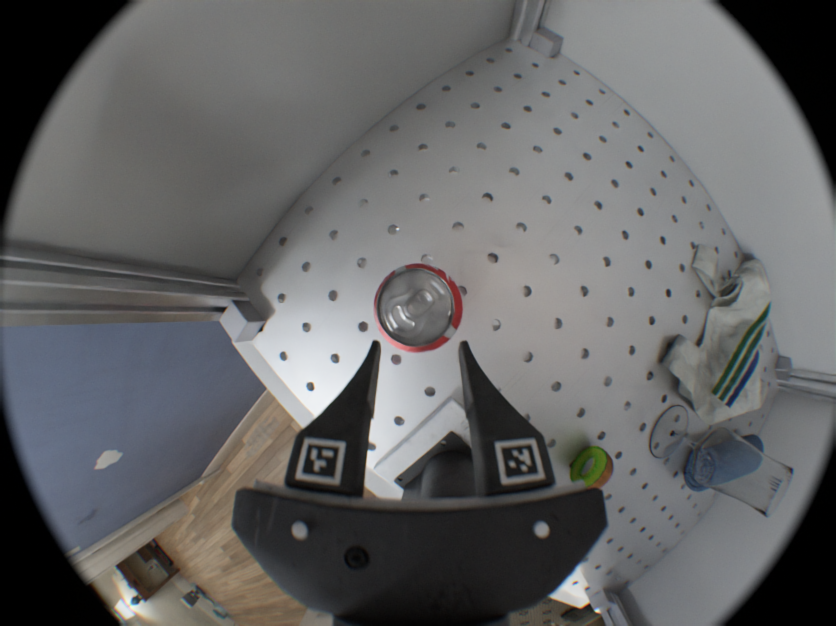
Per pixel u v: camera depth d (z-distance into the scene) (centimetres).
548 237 27.3
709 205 24.6
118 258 12.9
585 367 27.0
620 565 25.7
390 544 6.4
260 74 13.0
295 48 13.0
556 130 27.5
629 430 26.4
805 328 13.6
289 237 29.9
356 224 29.2
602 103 26.2
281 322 30.0
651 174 25.7
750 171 14.4
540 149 27.5
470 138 28.0
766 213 15.2
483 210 28.0
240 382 75.8
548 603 110.0
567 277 27.2
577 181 26.9
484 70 27.7
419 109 29.5
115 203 10.0
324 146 25.9
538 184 27.4
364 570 5.7
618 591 25.4
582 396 27.0
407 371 28.7
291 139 21.5
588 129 26.6
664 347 25.9
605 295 26.8
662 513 25.3
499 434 10.0
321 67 16.5
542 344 27.5
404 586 5.3
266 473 125.3
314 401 29.7
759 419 22.7
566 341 27.2
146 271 16.0
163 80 7.2
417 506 8.4
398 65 22.2
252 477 126.6
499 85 27.5
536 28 23.0
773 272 18.4
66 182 5.0
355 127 26.9
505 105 27.5
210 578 138.4
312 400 29.7
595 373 26.9
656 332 26.0
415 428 28.3
